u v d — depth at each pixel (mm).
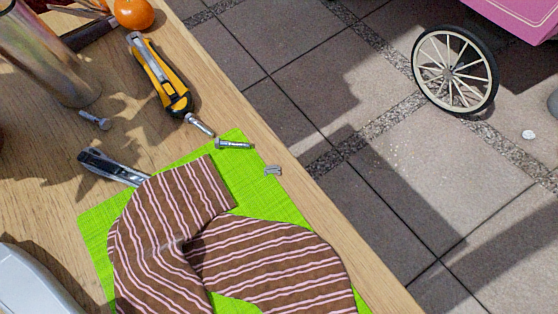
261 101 1569
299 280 351
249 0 1862
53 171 429
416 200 1326
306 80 1609
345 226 381
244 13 1821
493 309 1157
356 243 372
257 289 343
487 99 1265
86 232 391
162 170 421
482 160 1387
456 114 1431
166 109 442
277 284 347
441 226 1278
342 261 365
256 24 1783
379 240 1265
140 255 358
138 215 383
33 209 408
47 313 342
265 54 1692
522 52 1611
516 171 1361
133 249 368
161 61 475
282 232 371
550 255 1226
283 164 419
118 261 364
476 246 1243
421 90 1521
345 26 1747
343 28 1742
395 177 1371
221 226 380
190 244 373
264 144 432
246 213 391
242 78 1632
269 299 341
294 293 346
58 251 385
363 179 1383
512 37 1160
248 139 437
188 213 382
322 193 400
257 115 453
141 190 394
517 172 1359
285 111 1538
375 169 1391
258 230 375
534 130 1436
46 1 588
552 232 1258
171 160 428
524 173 1356
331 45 1696
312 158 1427
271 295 342
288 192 402
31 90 484
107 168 412
